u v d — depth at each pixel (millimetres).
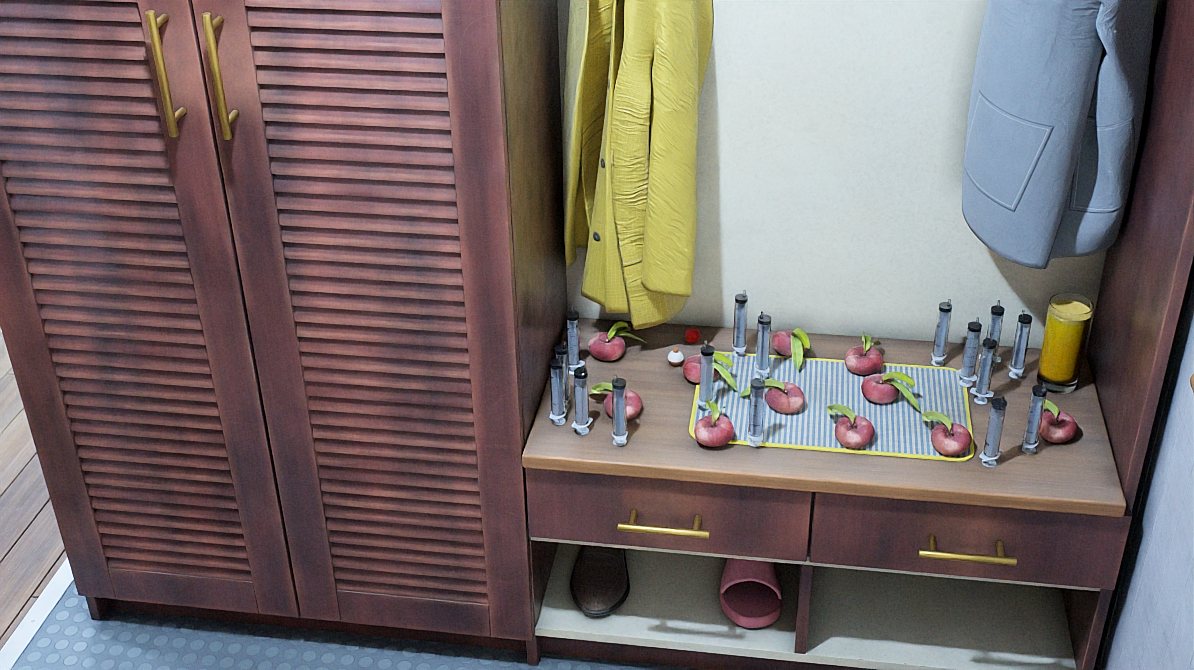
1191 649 1715
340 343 2015
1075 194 2039
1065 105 1896
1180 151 1779
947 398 2147
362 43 1754
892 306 2273
